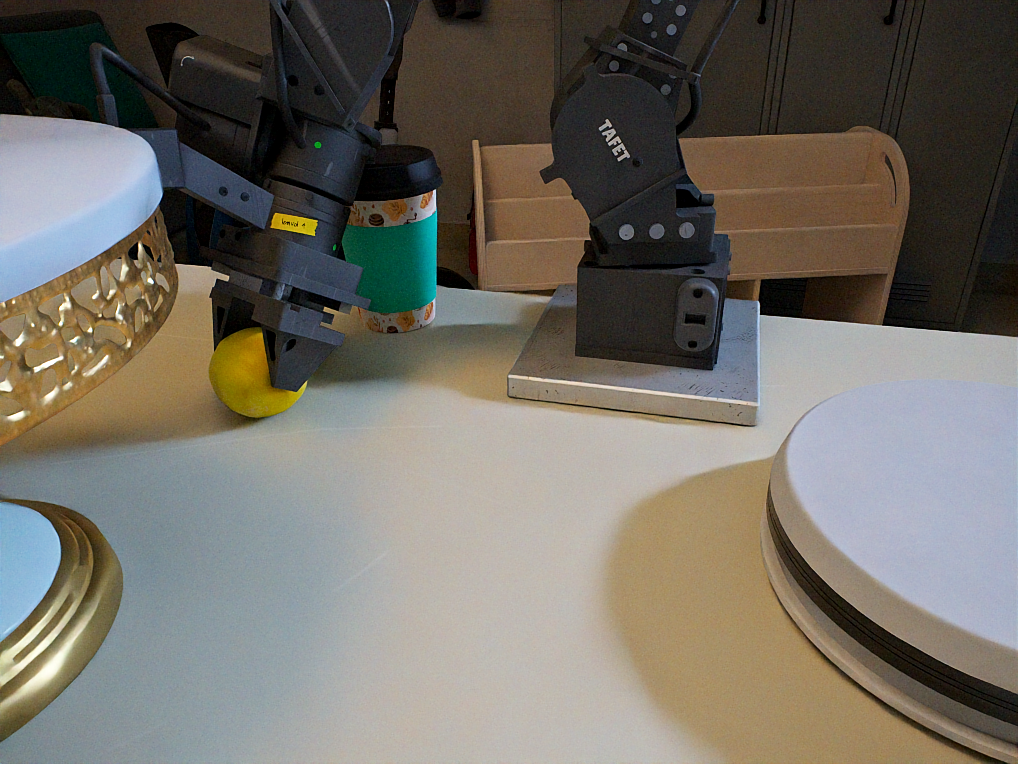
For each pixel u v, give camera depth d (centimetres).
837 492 35.0
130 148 30.7
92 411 53.0
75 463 47.7
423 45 272.6
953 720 29.7
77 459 48.1
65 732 31.3
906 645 29.4
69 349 23.7
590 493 44.0
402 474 46.0
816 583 32.7
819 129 207.6
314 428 50.6
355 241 58.6
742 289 174.4
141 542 41.2
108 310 67.9
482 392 54.1
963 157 201.2
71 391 23.9
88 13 288.9
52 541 36.7
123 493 45.0
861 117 203.4
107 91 42.7
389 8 42.7
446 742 30.5
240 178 46.5
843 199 168.4
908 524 33.0
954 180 204.4
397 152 60.4
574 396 51.9
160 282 73.3
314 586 38.1
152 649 34.9
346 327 63.8
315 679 33.3
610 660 33.8
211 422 51.5
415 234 58.7
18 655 32.0
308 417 51.8
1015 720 27.7
